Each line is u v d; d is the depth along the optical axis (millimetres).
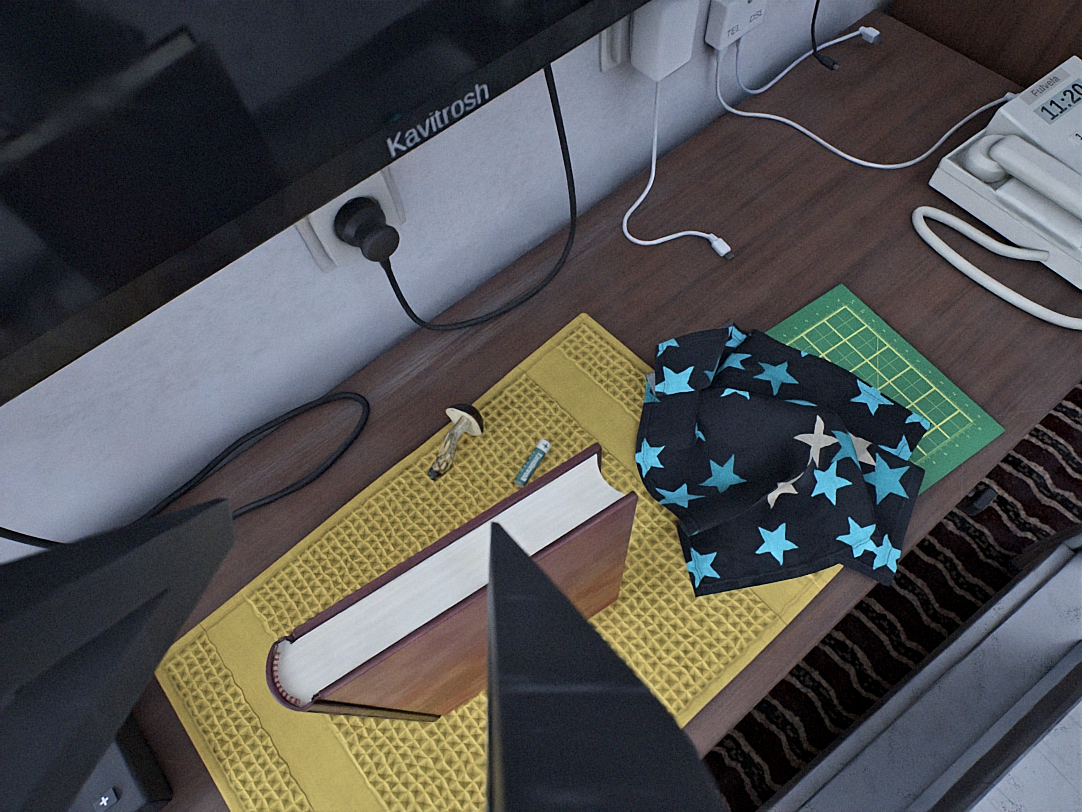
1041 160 577
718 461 530
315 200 345
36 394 442
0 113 233
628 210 665
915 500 508
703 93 709
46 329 299
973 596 972
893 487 513
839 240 630
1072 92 617
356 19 292
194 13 250
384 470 562
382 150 351
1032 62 724
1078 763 437
